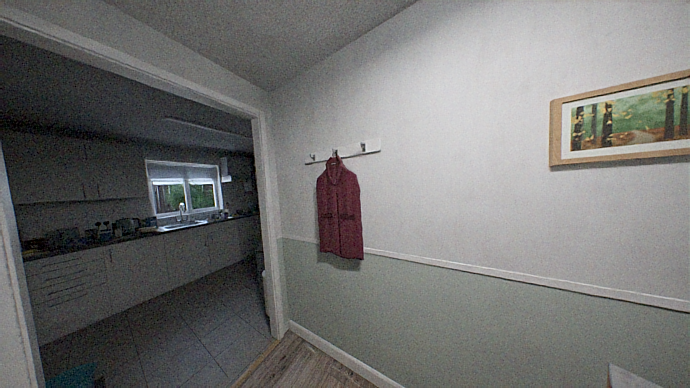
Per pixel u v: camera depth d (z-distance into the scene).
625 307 0.519
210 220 2.686
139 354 1.350
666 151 0.451
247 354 1.291
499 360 0.702
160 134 2.131
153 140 2.335
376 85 0.890
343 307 1.146
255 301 1.909
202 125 1.912
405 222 0.868
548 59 0.562
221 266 2.810
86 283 1.670
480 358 0.738
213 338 1.455
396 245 0.904
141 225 2.243
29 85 1.118
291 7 0.745
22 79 1.061
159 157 2.536
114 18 0.700
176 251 2.270
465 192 0.718
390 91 0.853
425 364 0.873
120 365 1.270
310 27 0.843
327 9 0.763
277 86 1.304
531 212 0.614
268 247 1.357
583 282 0.561
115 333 1.580
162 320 1.708
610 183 0.516
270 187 1.353
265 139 1.323
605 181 0.520
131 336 1.533
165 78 0.822
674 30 0.441
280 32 0.859
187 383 1.118
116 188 1.988
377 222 0.954
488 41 0.638
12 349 0.506
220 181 3.274
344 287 1.126
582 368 0.578
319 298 1.269
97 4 0.664
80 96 1.268
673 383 0.485
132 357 1.328
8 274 0.505
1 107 1.341
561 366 0.605
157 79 0.810
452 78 0.709
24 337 0.528
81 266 1.648
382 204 0.928
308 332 1.360
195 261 2.451
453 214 0.748
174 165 2.709
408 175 0.840
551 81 0.562
